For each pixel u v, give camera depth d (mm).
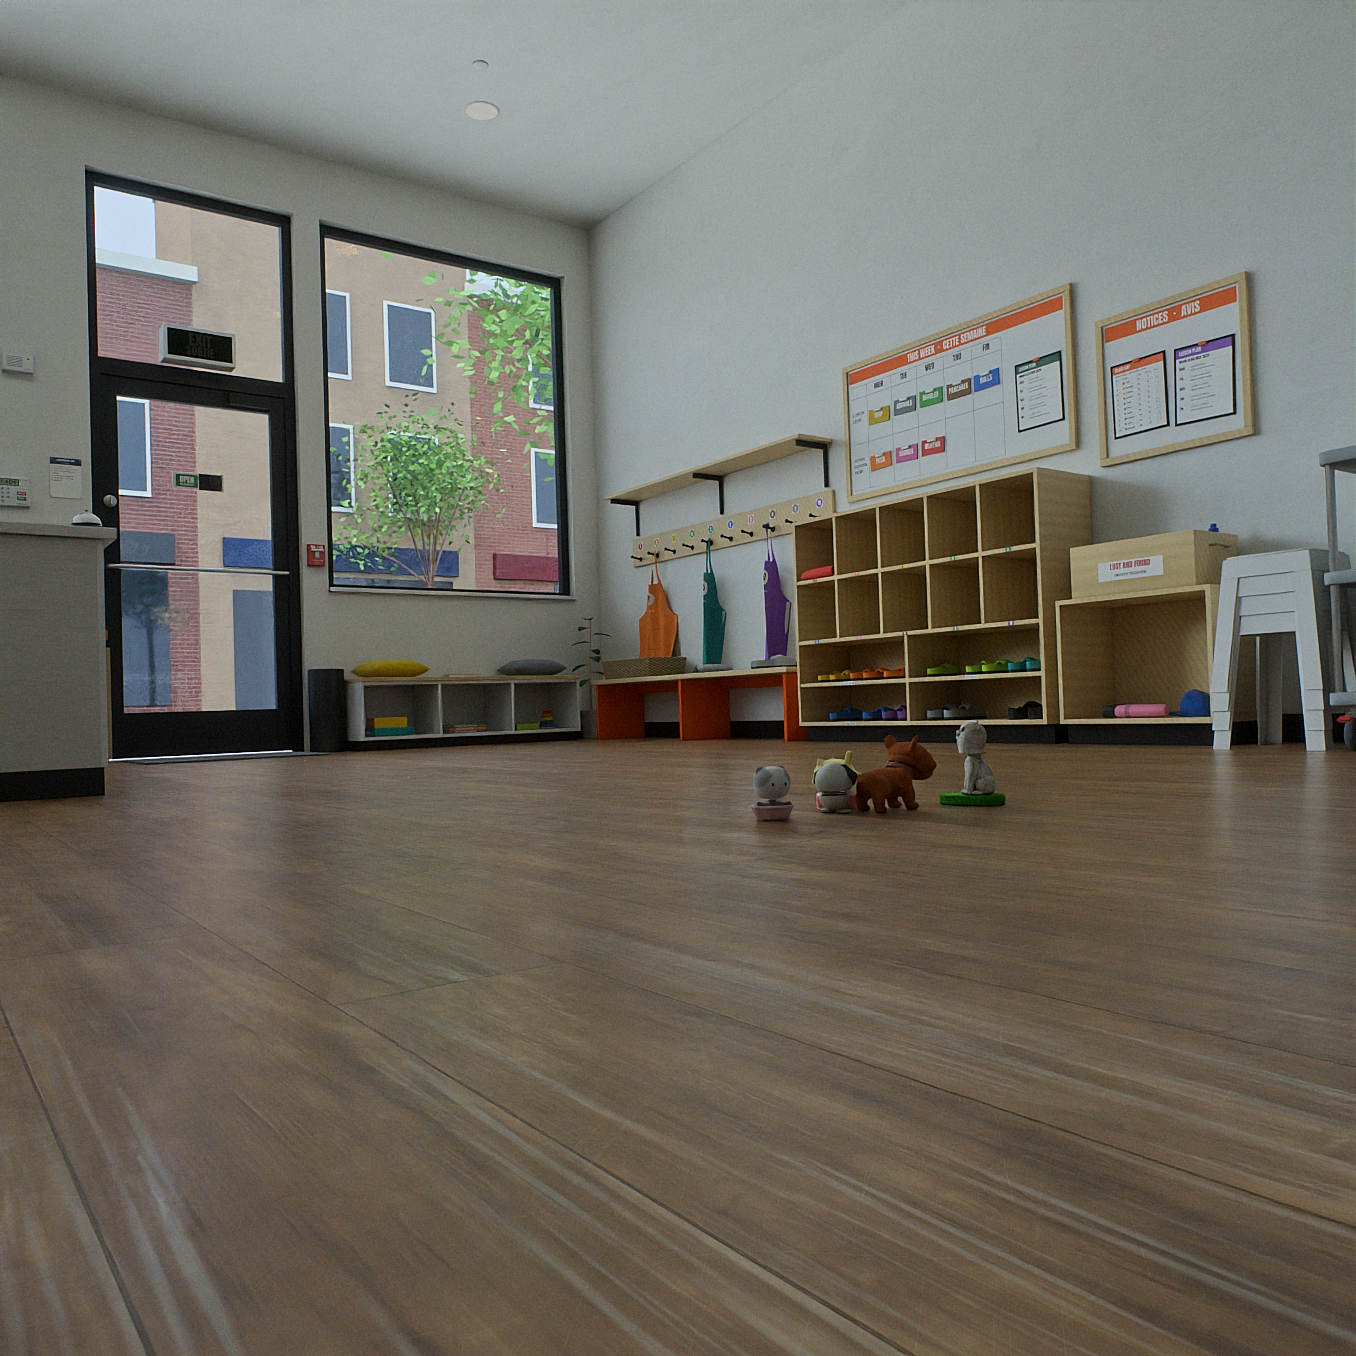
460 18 5353
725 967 836
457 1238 419
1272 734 3801
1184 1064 586
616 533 7516
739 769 3358
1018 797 2143
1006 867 1277
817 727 5477
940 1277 379
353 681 6362
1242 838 1457
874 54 5523
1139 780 2455
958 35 5095
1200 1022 659
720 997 751
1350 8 3745
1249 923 931
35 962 934
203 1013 754
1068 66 4629
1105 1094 547
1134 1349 334
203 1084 606
